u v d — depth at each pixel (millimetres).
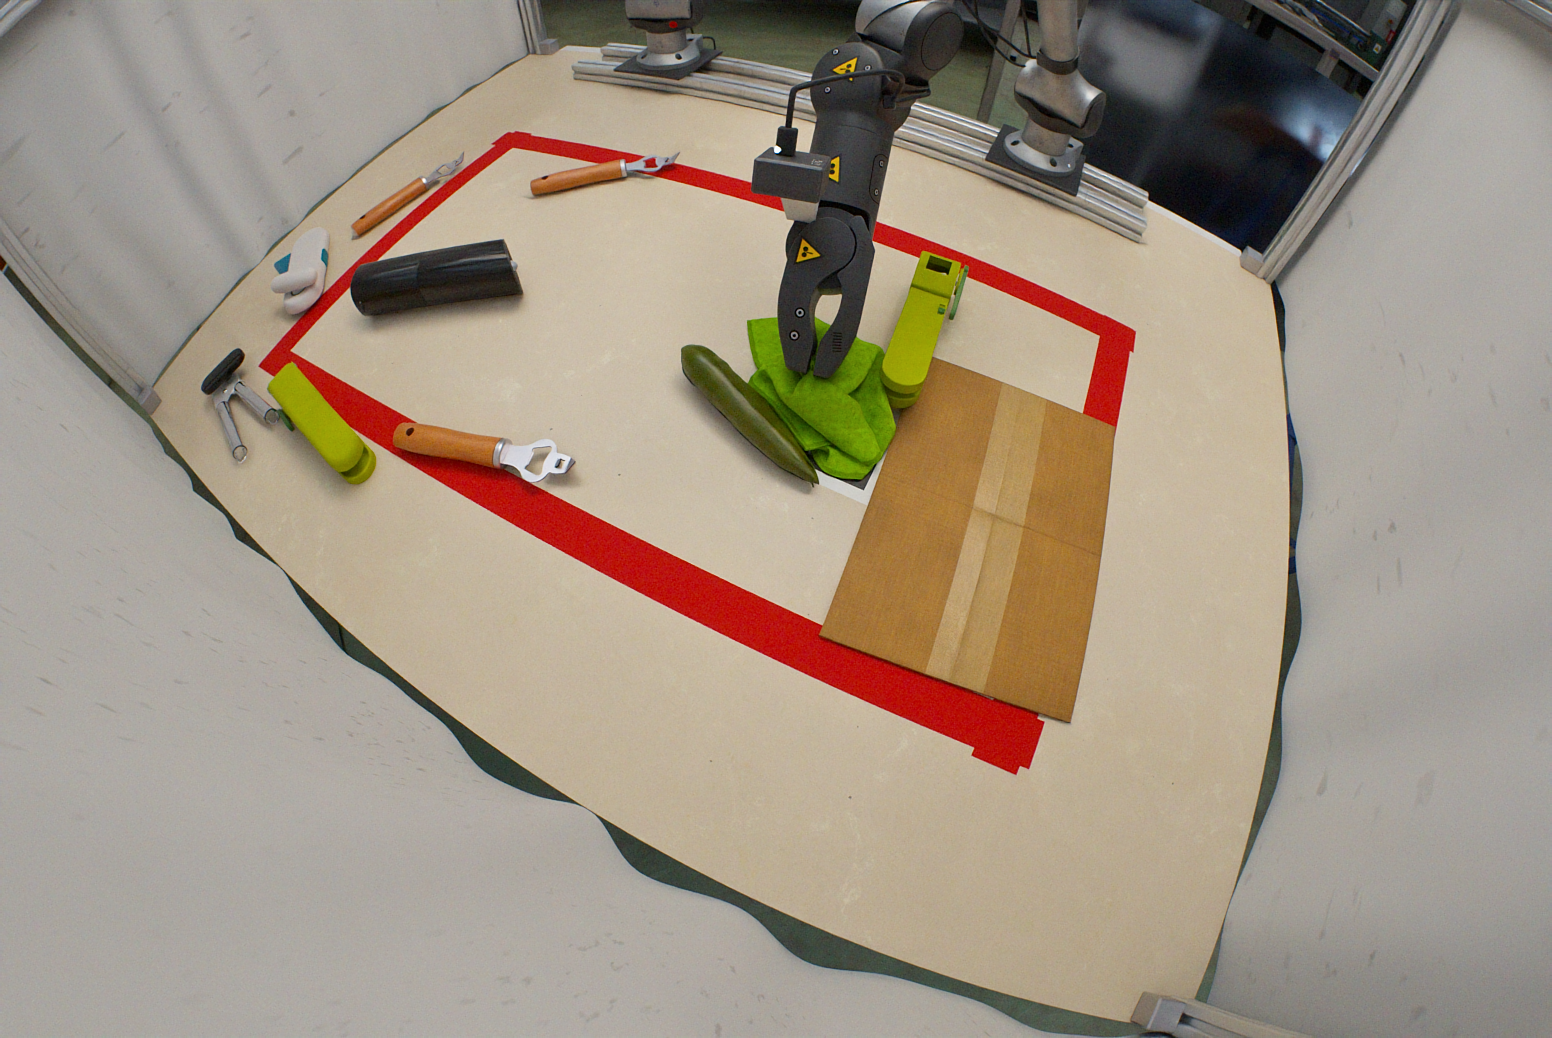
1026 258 654
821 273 427
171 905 58
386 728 302
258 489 478
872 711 422
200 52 371
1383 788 262
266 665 224
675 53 781
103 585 130
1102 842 377
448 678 415
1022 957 339
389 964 105
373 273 535
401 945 117
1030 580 468
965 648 441
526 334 569
